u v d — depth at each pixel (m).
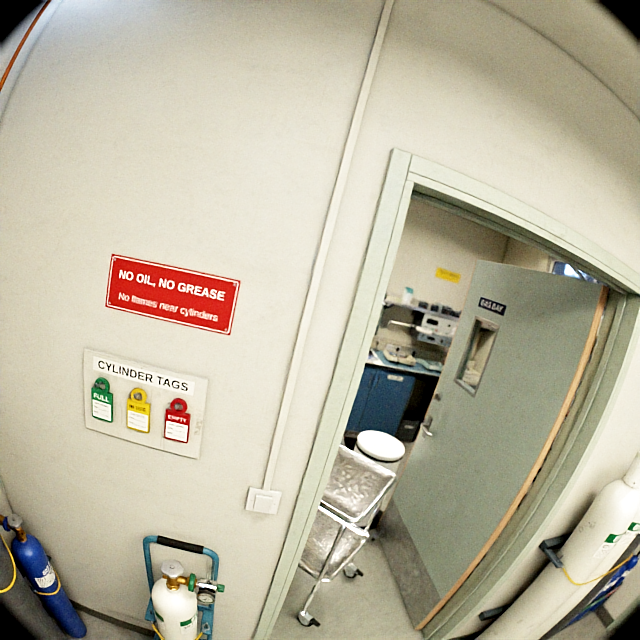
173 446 0.761
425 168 0.667
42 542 0.833
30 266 0.625
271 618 0.992
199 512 0.833
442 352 4.192
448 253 3.909
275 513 0.845
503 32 0.595
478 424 1.570
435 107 0.645
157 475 0.791
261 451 0.800
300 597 1.578
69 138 0.566
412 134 0.657
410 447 3.703
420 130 0.656
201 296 0.692
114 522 0.823
